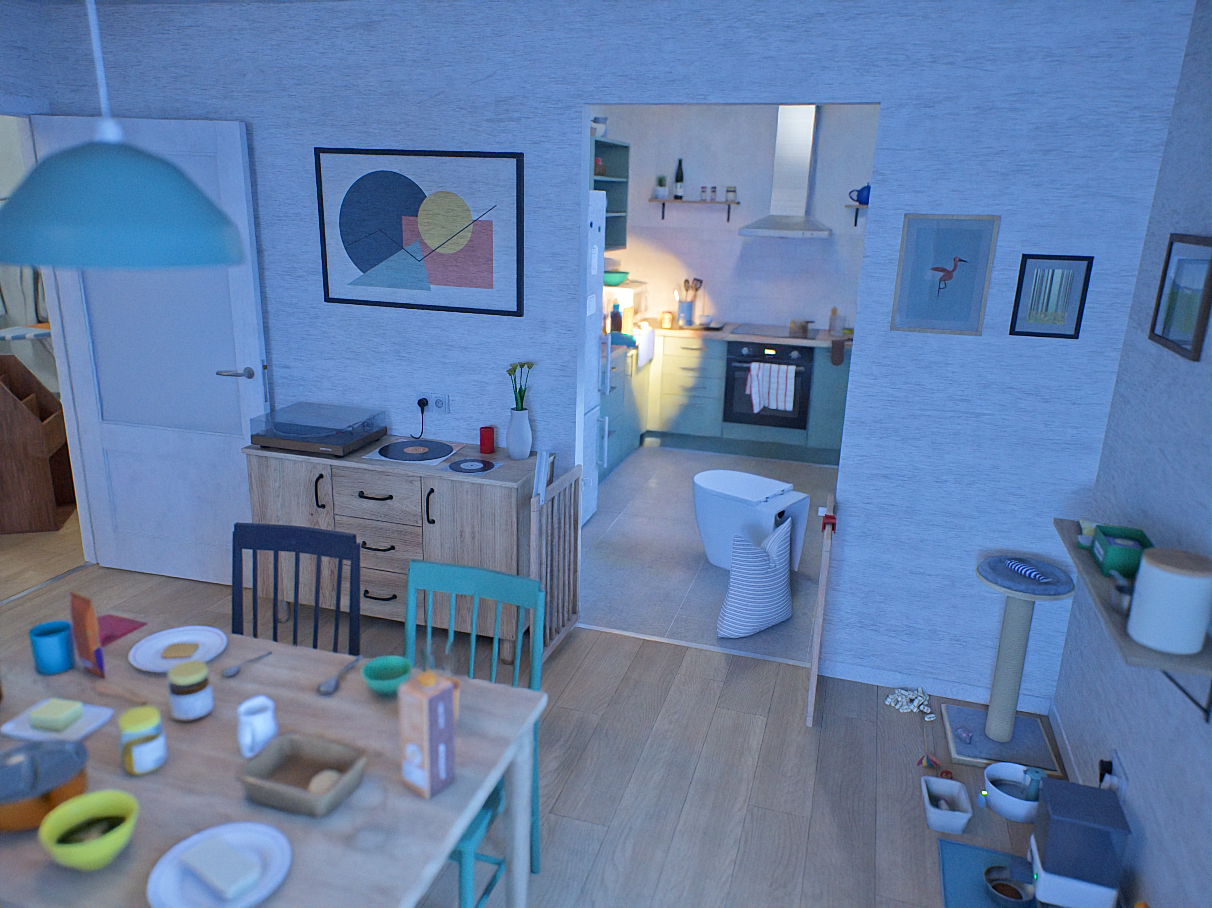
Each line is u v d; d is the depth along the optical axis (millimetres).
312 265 3788
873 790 2903
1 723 1858
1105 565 2317
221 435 3997
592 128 5697
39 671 2034
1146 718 2369
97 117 3726
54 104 3928
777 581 3860
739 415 6362
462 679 2056
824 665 3570
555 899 2419
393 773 1724
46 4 3820
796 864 2573
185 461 4095
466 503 3385
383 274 3681
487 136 3419
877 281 3144
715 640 3835
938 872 2566
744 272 6697
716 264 6742
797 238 6523
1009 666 3052
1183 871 2046
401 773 1724
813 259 6529
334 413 3951
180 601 4053
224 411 3974
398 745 1809
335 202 3658
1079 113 2844
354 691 1997
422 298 3657
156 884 1423
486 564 3430
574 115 3302
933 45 2910
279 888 1442
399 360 3786
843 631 3522
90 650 1994
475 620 2362
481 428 3635
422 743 1623
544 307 3533
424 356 3746
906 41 2929
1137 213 2869
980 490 3229
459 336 3675
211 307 3848
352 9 3445
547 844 2617
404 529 3499
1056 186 2913
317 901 1418
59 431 4936
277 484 3621
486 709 1941
